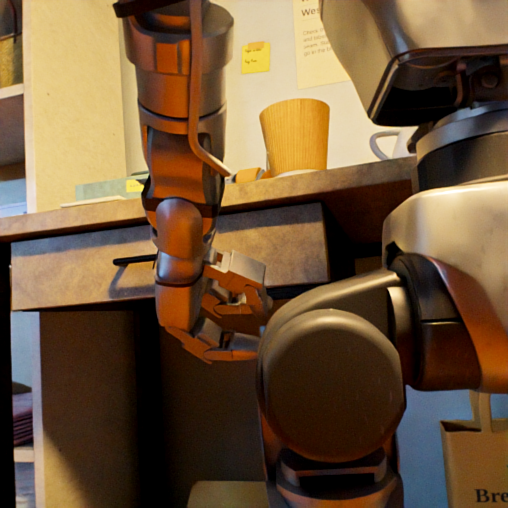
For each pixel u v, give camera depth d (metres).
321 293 0.319
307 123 0.687
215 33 0.290
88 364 1.132
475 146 0.298
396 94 0.391
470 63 0.332
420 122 0.395
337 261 0.776
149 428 1.256
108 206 0.719
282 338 0.293
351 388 0.290
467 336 0.280
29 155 1.033
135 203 0.707
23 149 1.376
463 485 0.934
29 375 1.413
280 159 0.697
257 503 1.063
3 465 0.773
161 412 1.282
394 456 0.364
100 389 1.167
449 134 0.310
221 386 1.296
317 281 0.655
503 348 0.273
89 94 1.249
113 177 1.316
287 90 1.311
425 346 0.286
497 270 0.271
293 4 1.324
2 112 1.139
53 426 1.003
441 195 0.286
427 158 0.324
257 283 0.440
